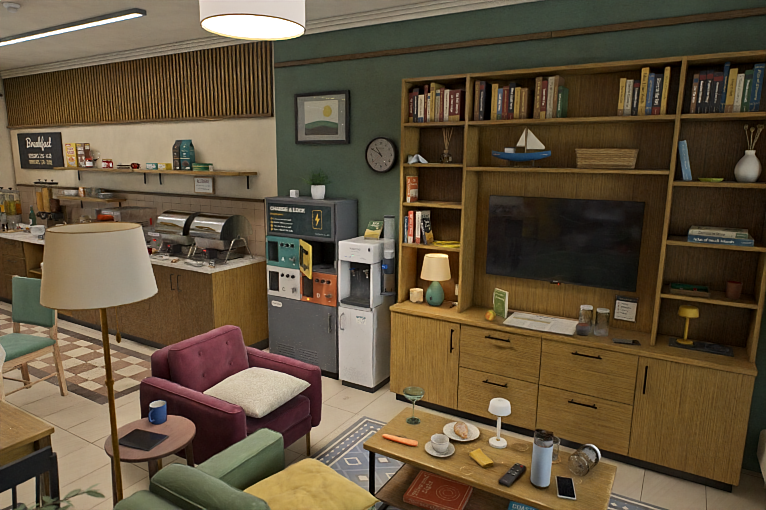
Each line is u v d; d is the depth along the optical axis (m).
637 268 3.166
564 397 3.248
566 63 3.295
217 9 2.420
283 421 2.860
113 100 5.712
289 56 4.409
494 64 3.529
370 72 4.031
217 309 4.453
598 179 3.273
